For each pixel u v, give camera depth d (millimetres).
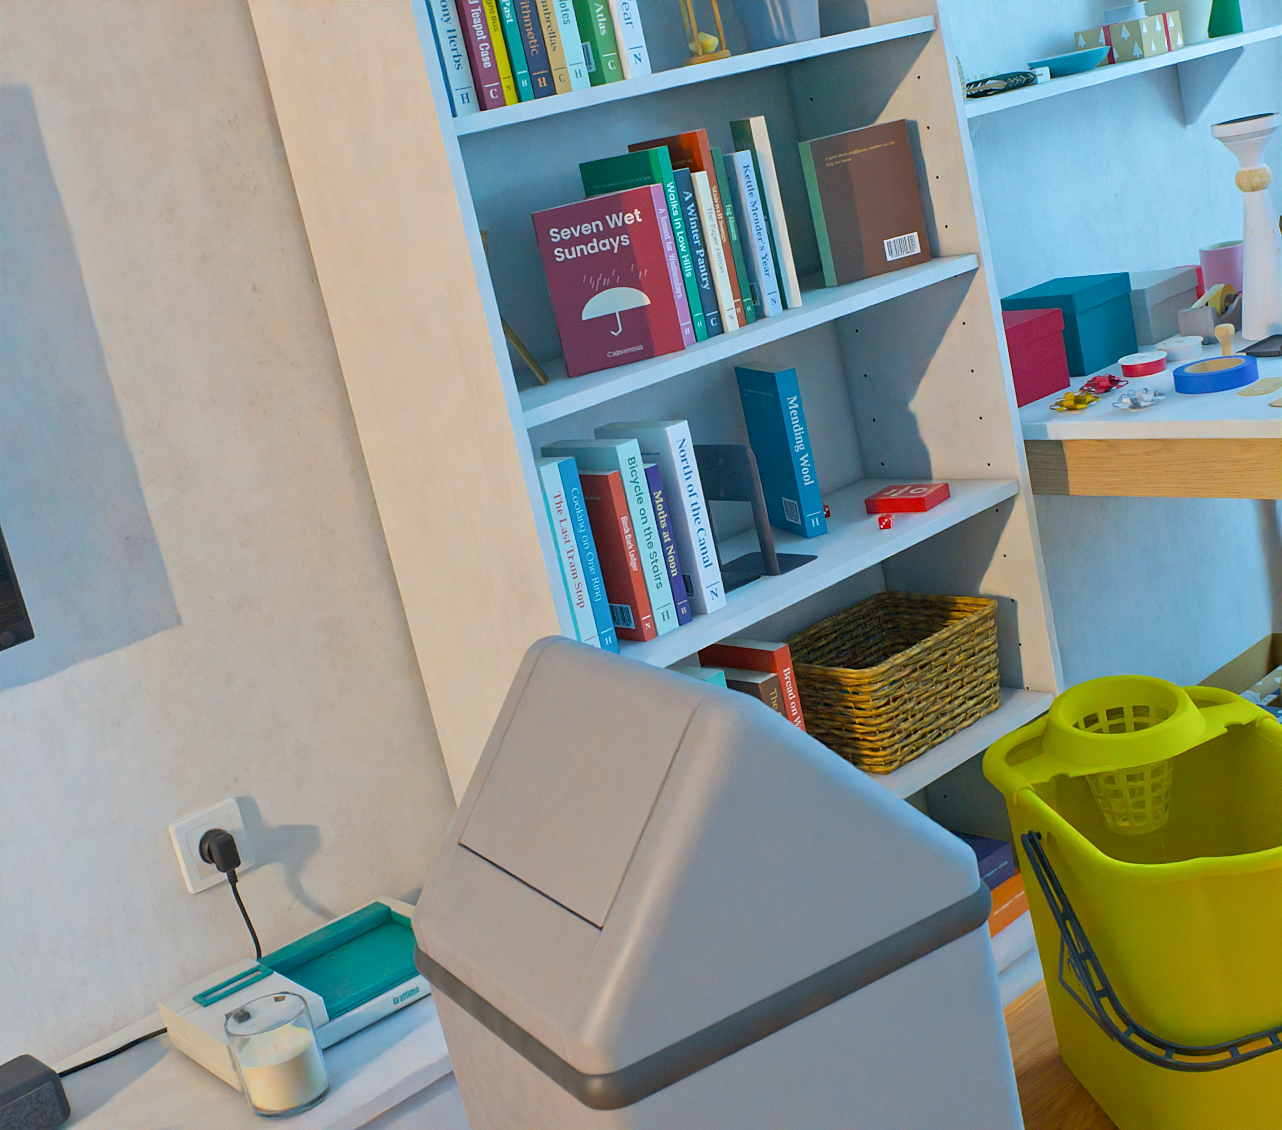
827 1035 1378
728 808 1309
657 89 1969
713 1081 1331
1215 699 2228
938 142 2317
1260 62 3302
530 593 1936
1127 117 3041
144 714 1954
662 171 2043
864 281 2299
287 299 2039
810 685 2368
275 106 1994
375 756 2148
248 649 2032
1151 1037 1893
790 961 1352
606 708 1437
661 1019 1303
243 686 2030
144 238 1924
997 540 2467
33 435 1857
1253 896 1835
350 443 2103
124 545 1929
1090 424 2396
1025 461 2404
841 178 2288
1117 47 2834
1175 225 3147
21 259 1838
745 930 1329
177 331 1955
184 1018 1790
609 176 2110
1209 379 2392
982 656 2425
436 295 1883
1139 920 1878
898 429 2535
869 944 1386
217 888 2022
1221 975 1875
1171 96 3121
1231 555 3315
